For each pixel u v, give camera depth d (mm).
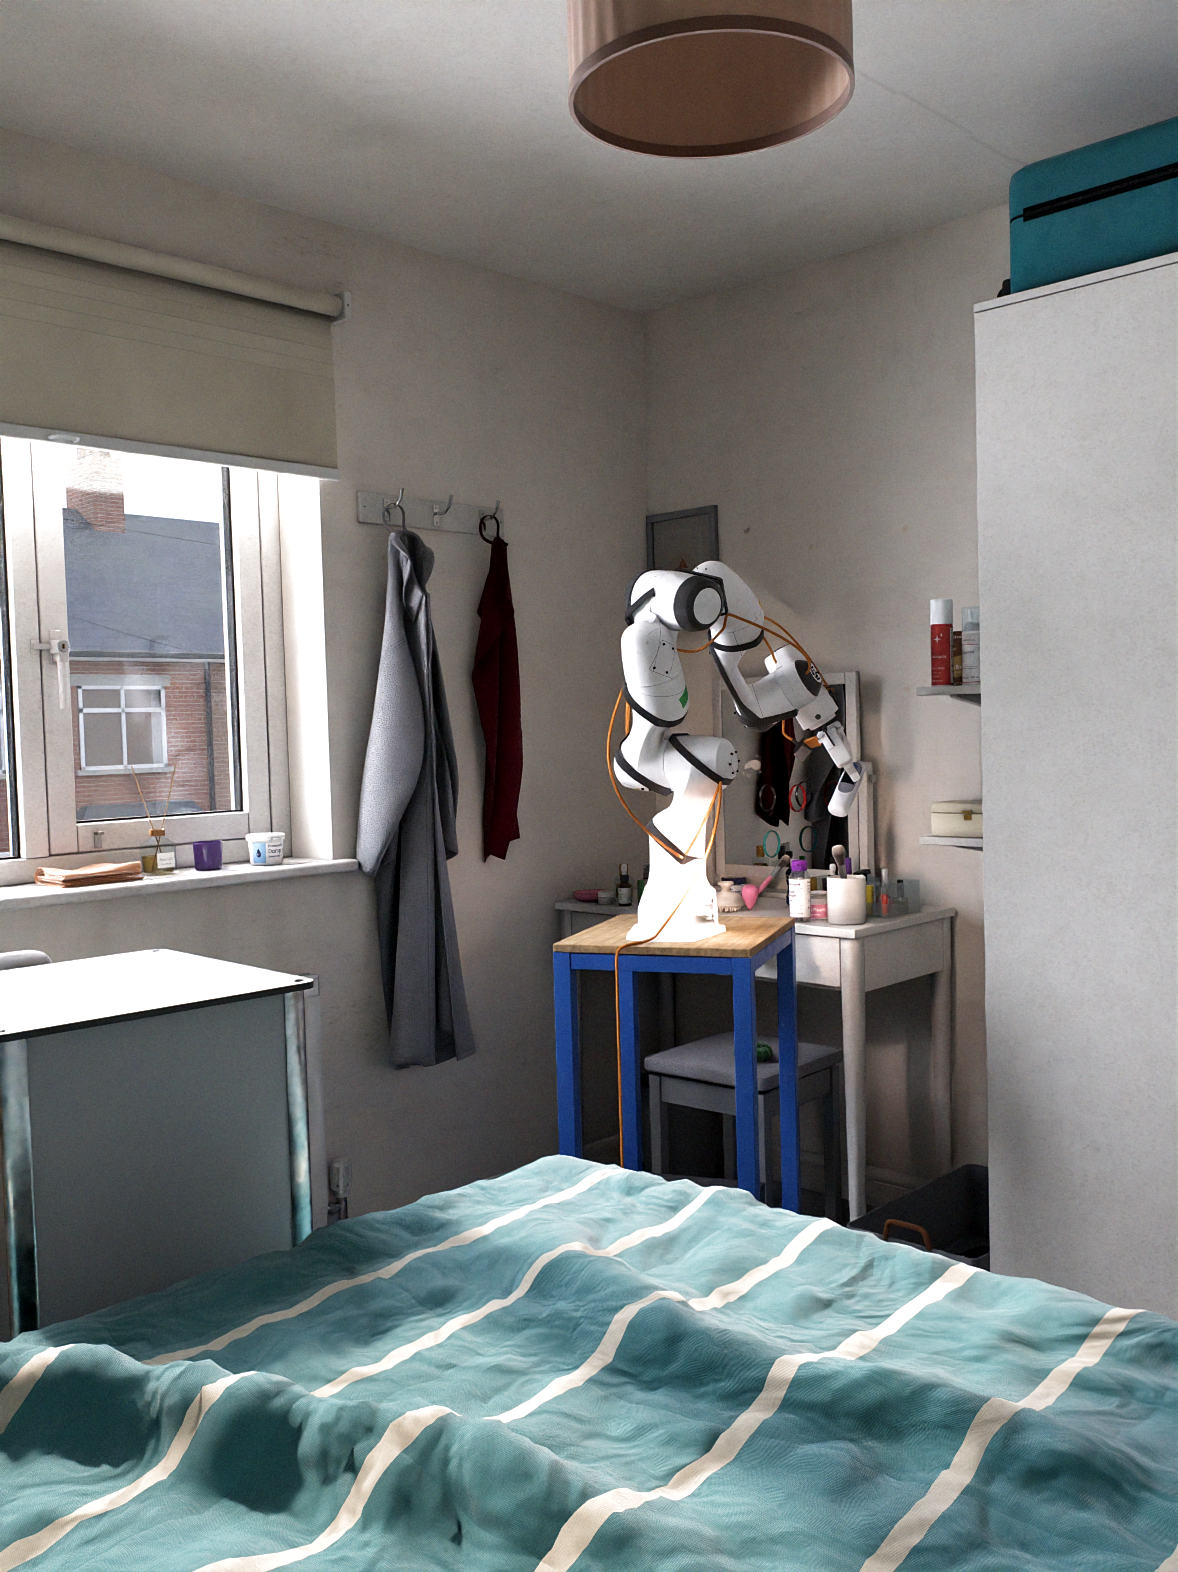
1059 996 2464
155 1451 1138
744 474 3600
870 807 3325
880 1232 2931
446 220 3068
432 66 2356
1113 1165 2411
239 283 2837
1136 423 2317
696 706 3753
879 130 2665
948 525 3203
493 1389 1259
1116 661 2361
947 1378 1238
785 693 2858
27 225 2519
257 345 2914
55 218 2614
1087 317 2365
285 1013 1834
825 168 2841
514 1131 3494
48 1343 1341
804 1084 3121
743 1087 2522
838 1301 1424
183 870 2935
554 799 3584
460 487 3343
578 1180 1803
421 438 3255
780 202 3019
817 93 1646
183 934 2822
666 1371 1252
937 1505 1043
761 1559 990
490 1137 3435
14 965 2031
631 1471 1110
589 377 3661
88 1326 1375
